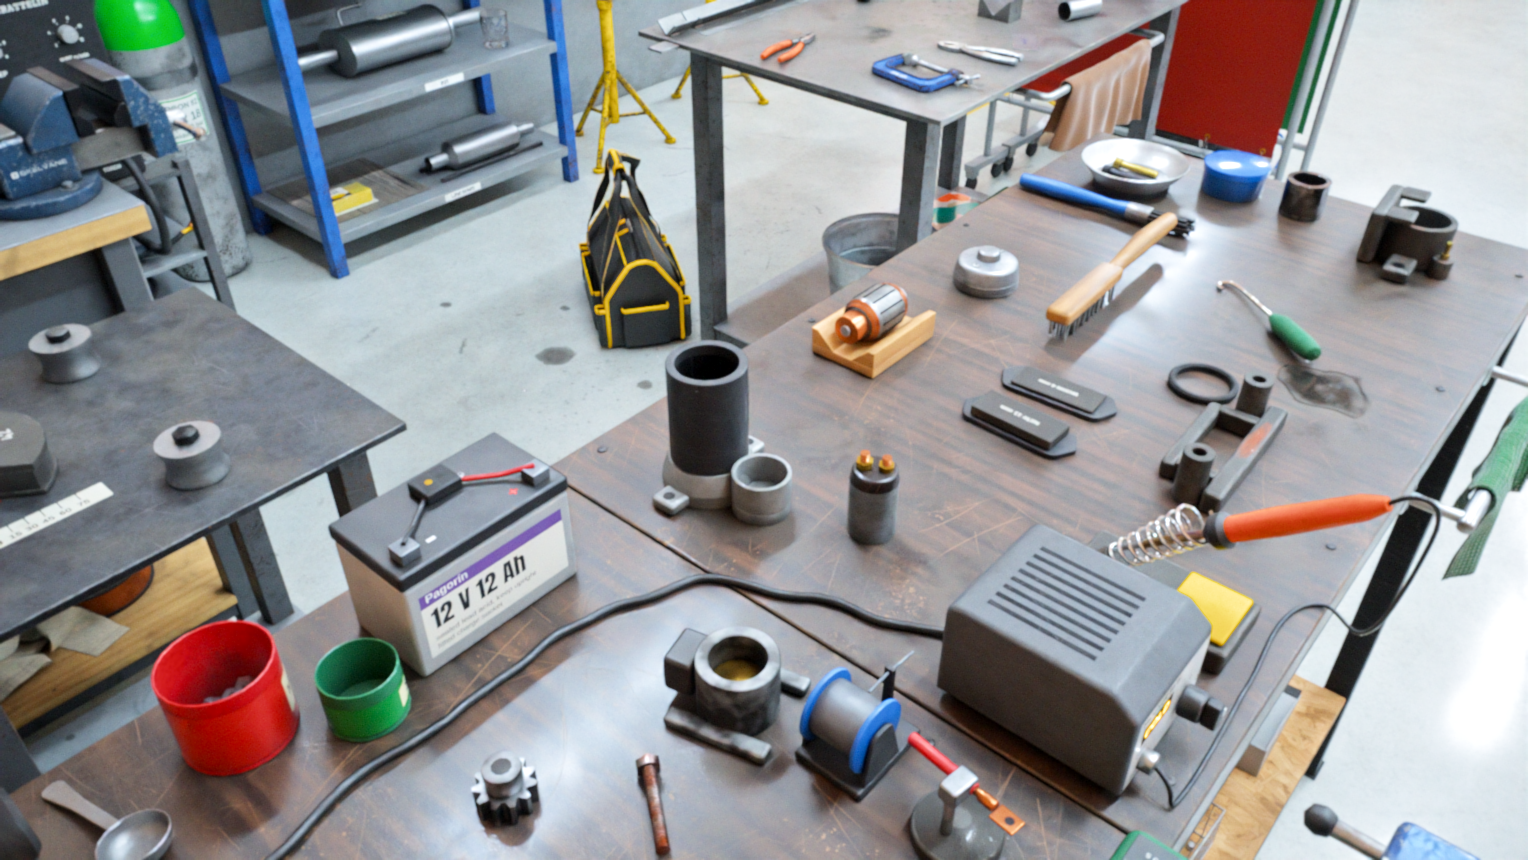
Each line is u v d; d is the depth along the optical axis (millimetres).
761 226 3579
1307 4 2946
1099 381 1160
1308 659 2140
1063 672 729
